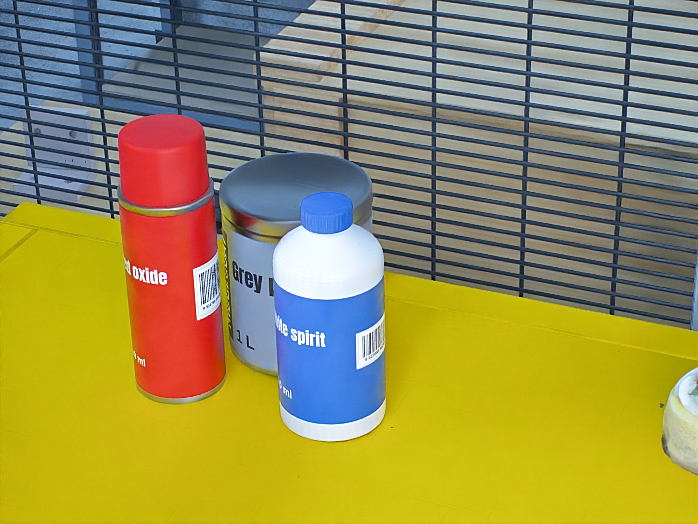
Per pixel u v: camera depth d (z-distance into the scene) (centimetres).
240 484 115.9
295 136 171.3
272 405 123.9
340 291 113.7
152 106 389.0
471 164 167.2
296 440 120.1
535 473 116.3
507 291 172.4
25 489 115.9
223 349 125.3
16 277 140.3
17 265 142.0
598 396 124.0
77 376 127.6
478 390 125.0
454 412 122.7
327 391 117.5
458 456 118.2
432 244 143.4
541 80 166.9
